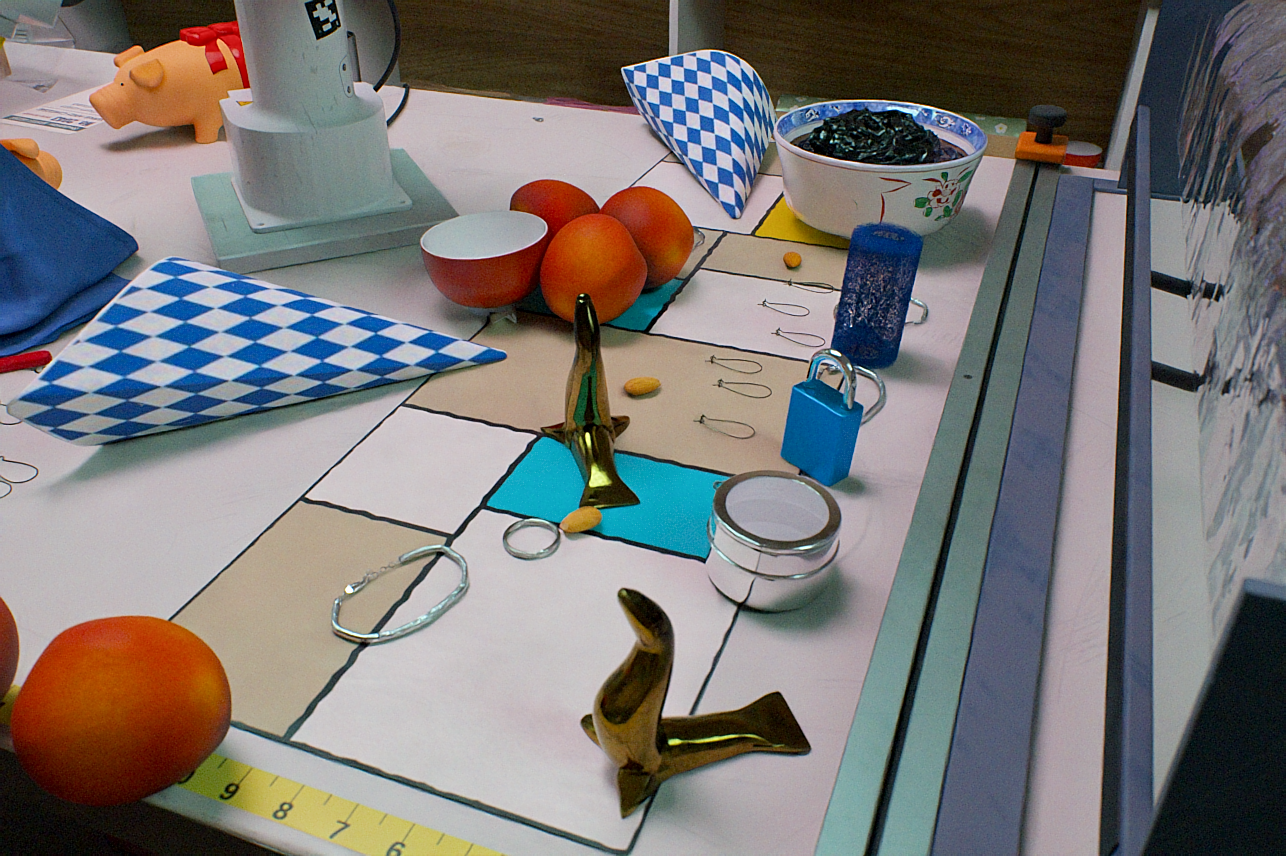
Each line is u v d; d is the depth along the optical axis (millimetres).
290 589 542
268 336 665
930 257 873
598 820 429
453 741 462
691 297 811
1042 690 488
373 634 510
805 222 884
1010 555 545
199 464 635
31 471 630
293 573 552
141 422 638
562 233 746
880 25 2330
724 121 999
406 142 1108
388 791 443
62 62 1361
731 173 960
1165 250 884
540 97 2701
